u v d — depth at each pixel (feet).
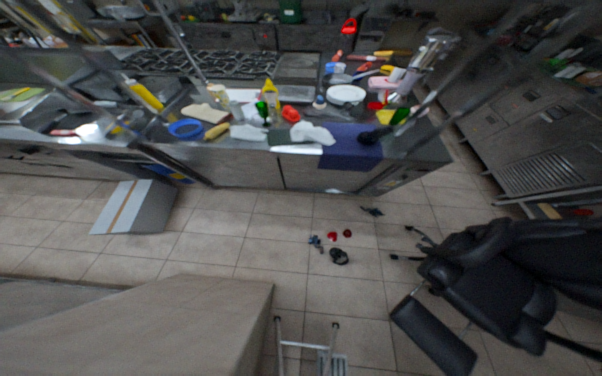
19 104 3.139
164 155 3.011
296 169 3.251
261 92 3.488
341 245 4.207
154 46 8.161
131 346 1.492
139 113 2.828
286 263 3.962
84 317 1.858
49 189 5.210
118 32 9.044
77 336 1.558
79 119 2.833
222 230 4.436
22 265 3.938
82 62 3.047
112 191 5.166
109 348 1.448
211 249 4.150
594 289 2.042
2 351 1.323
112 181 5.393
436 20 6.966
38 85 3.593
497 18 7.129
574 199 4.172
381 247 4.178
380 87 3.573
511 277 2.469
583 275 2.109
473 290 2.366
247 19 6.863
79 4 7.626
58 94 2.802
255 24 6.909
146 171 4.467
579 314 2.763
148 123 2.766
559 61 4.125
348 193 4.502
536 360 3.016
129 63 4.677
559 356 3.046
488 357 3.038
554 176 3.722
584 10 4.028
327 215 4.690
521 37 5.080
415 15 6.972
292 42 7.488
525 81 4.466
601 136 3.196
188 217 4.655
